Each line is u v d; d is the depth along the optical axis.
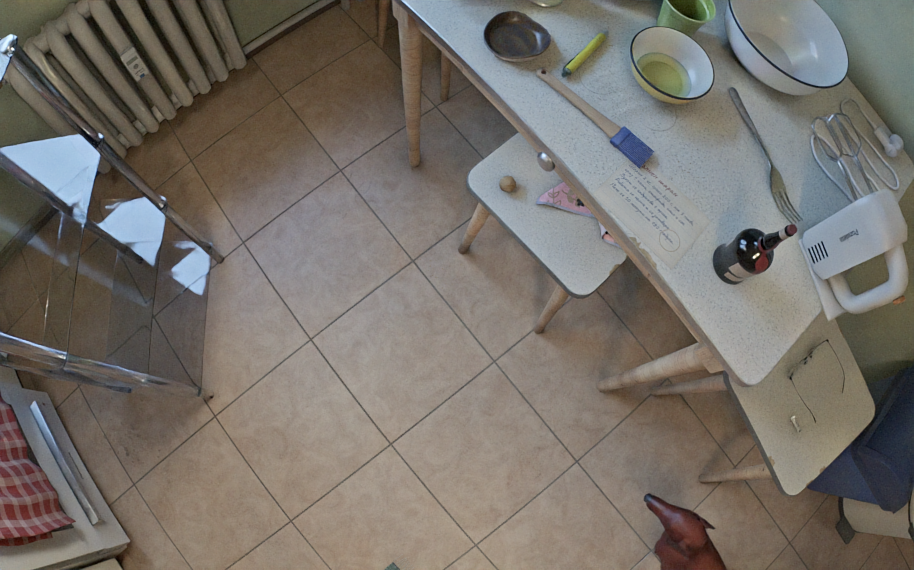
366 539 1.355
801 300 0.780
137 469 1.330
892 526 1.207
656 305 1.549
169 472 1.339
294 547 1.333
